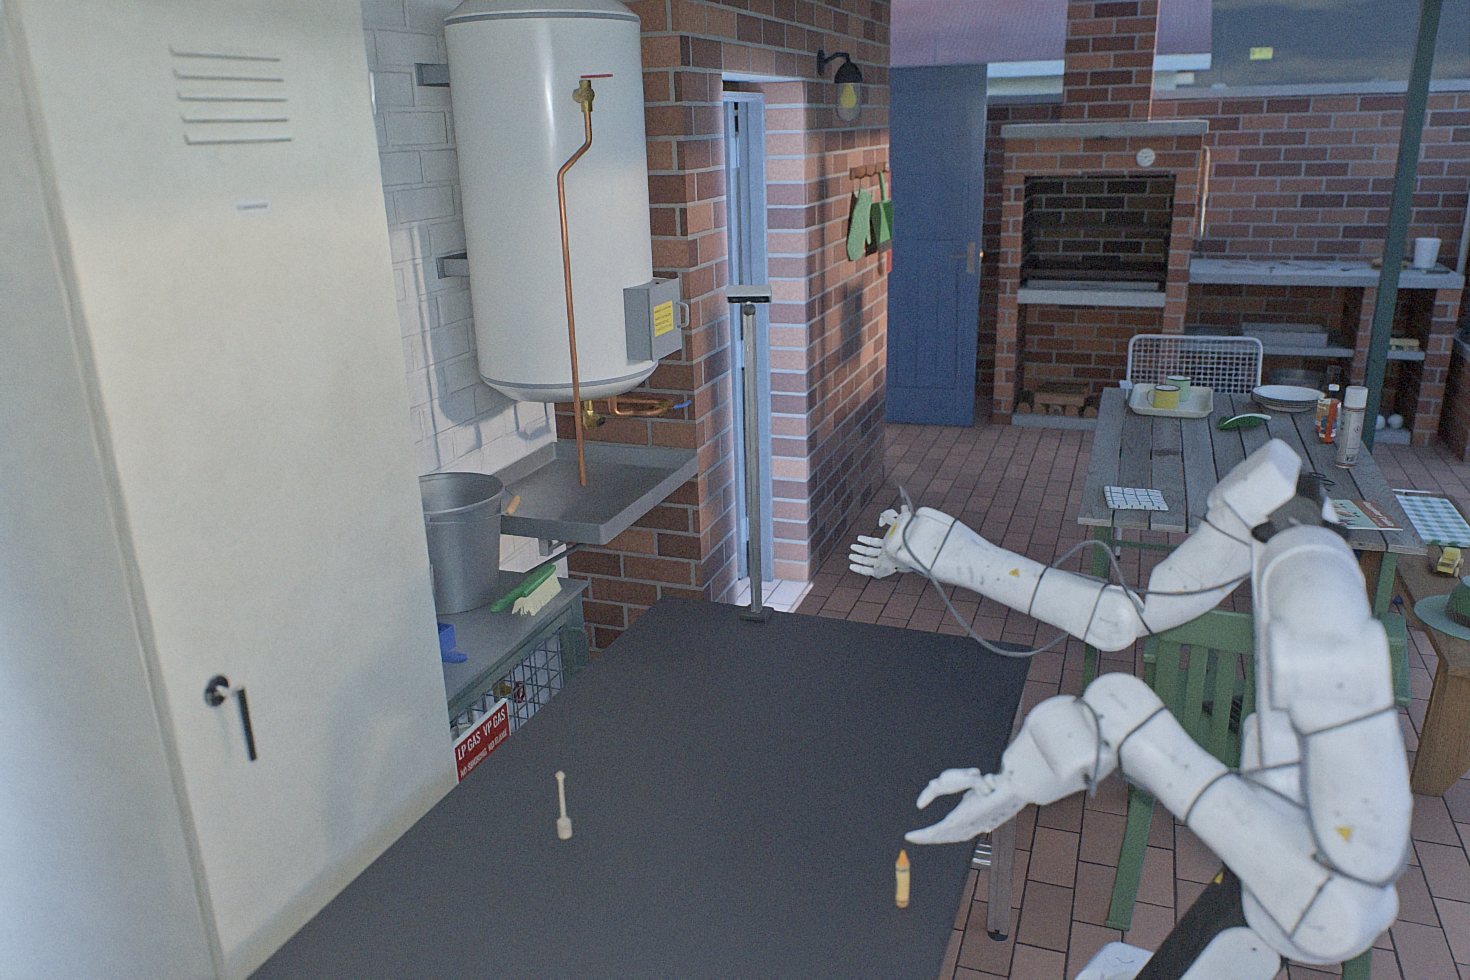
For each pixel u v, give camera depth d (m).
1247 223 6.290
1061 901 2.532
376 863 1.625
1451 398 5.814
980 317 6.975
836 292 4.386
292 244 1.488
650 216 2.945
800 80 3.743
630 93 2.498
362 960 1.434
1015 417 6.409
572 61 2.373
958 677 2.115
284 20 1.440
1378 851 1.094
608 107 2.446
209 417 1.377
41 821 1.521
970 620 3.962
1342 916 1.110
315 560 1.582
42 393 1.260
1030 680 3.529
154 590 1.319
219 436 1.395
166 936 1.501
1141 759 1.293
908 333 6.355
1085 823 2.809
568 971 1.405
